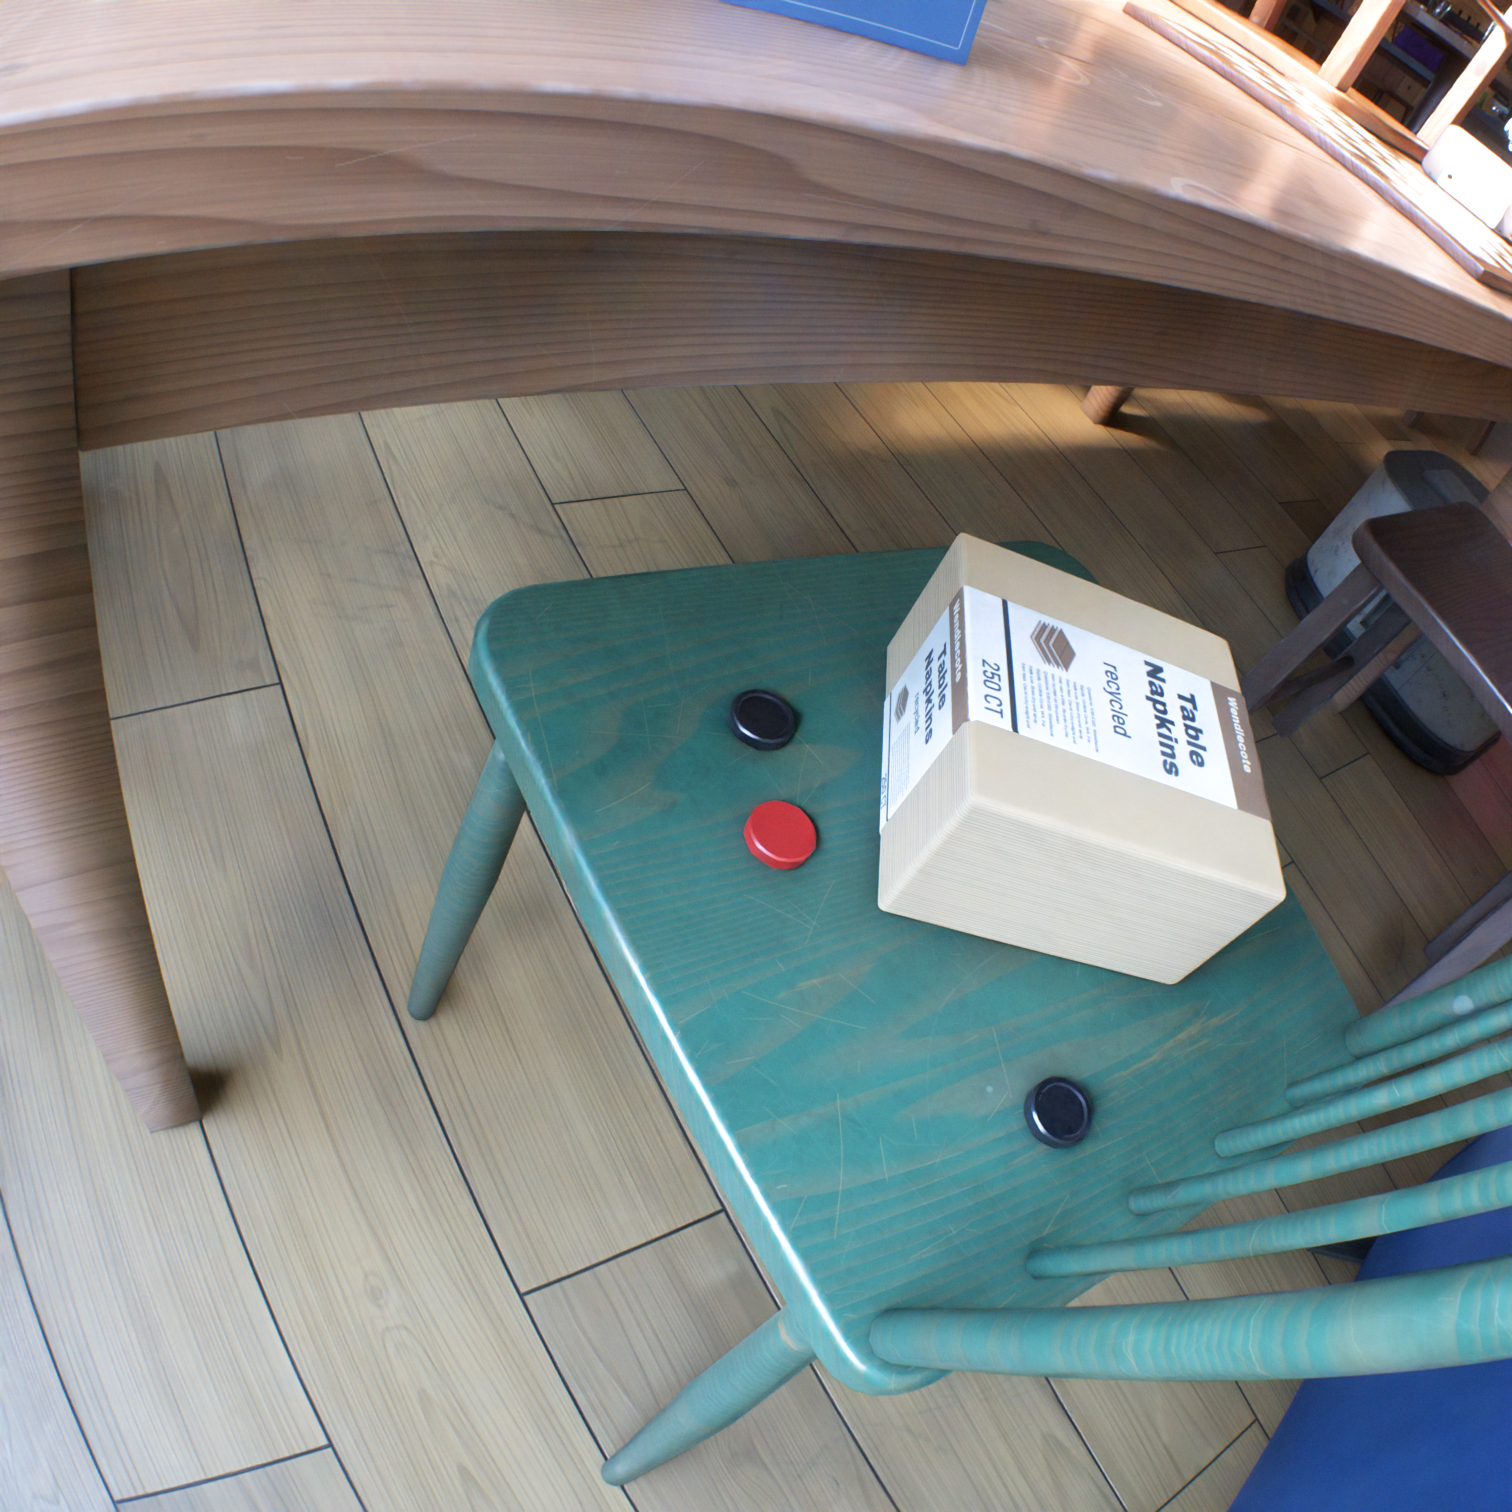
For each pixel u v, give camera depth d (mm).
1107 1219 423
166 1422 574
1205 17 1090
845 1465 721
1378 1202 254
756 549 1317
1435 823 1513
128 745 879
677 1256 791
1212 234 369
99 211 181
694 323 377
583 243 324
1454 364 735
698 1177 838
